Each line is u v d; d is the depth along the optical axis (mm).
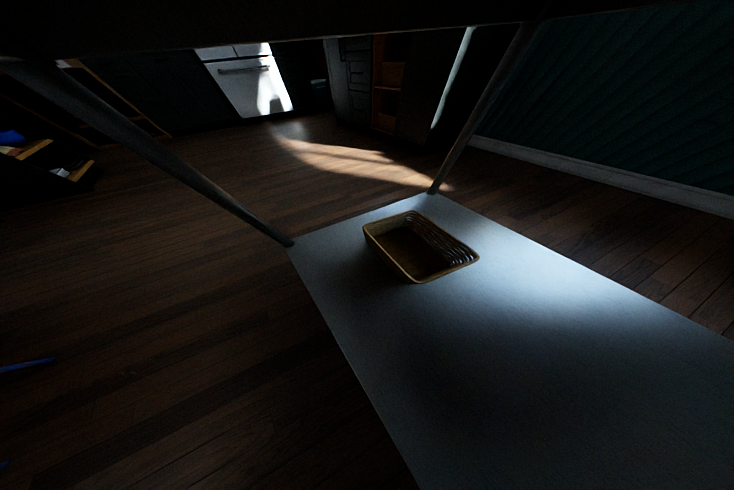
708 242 721
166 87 1861
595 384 303
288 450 417
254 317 636
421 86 1065
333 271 492
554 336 354
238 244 891
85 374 550
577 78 879
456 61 862
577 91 904
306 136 1960
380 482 378
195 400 490
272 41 171
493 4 222
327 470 394
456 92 1026
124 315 673
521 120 1146
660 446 255
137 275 800
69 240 1001
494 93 356
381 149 1580
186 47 153
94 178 1526
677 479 236
